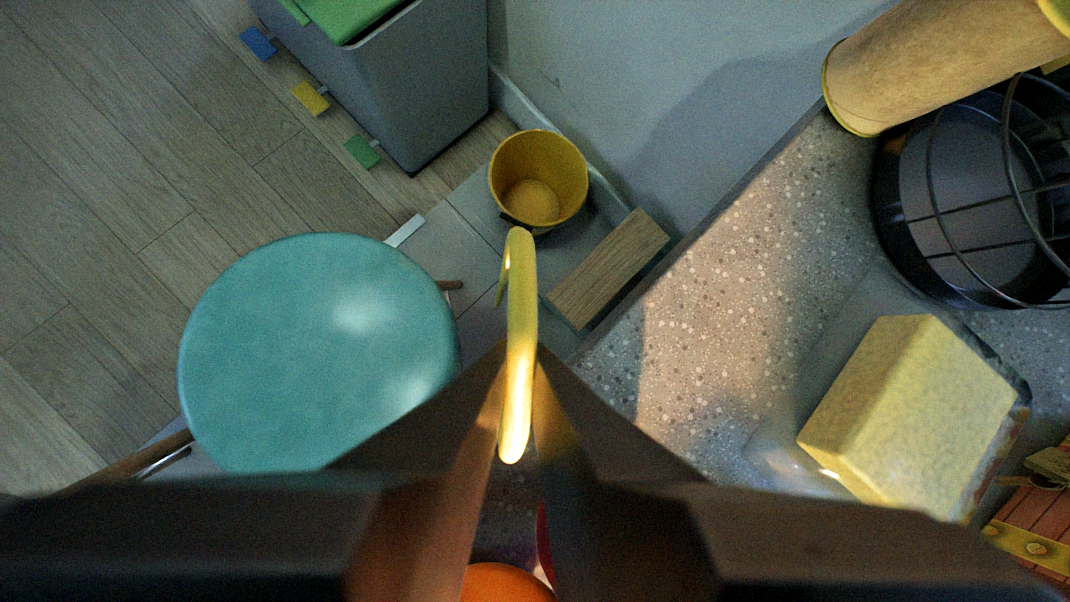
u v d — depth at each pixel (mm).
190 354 436
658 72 664
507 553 213
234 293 449
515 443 104
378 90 752
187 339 438
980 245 270
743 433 238
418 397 462
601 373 231
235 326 445
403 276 476
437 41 768
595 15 677
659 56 639
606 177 1052
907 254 251
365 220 1114
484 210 1162
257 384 441
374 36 644
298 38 859
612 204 1104
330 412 447
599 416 67
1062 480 228
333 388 451
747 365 244
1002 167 281
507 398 99
